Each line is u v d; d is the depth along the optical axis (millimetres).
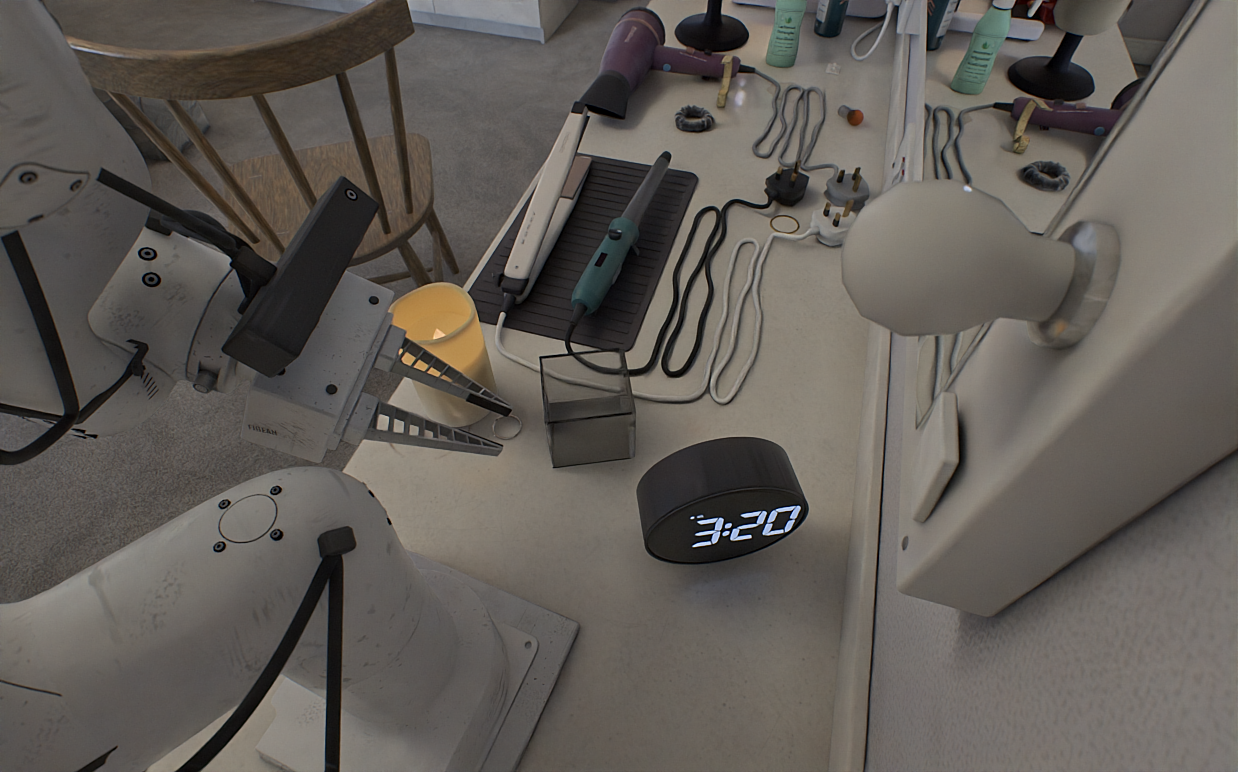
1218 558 171
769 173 889
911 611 397
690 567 541
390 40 1022
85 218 258
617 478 593
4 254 236
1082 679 216
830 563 544
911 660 377
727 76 1019
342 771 376
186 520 251
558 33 2822
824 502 579
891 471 521
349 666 298
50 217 246
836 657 498
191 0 3014
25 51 139
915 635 380
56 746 212
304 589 248
